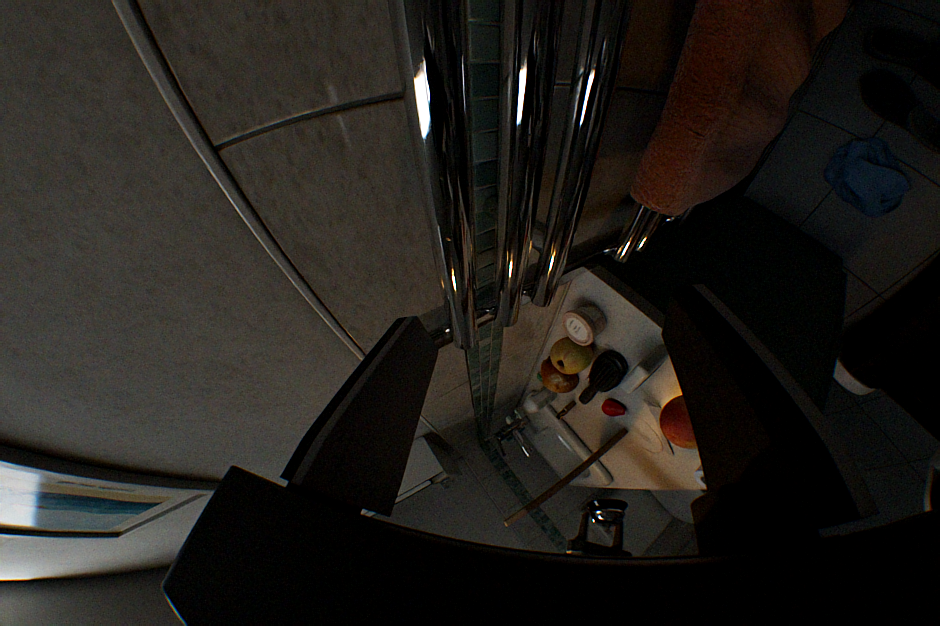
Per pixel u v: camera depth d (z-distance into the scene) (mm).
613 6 60
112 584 283
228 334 177
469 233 118
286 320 204
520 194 118
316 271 180
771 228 520
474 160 183
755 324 328
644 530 1146
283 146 110
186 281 130
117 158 66
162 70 52
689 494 942
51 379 88
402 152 151
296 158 119
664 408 319
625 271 398
